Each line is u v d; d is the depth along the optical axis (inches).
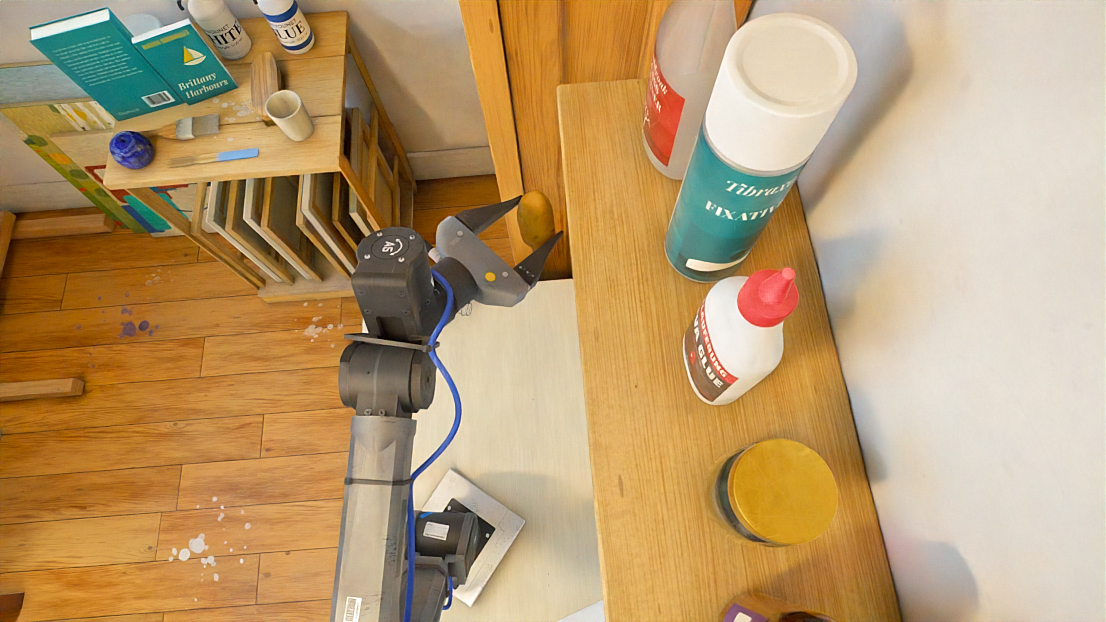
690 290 19.02
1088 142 9.37
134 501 70.14
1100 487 9.64
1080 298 9.73
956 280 12.67
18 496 70.82
